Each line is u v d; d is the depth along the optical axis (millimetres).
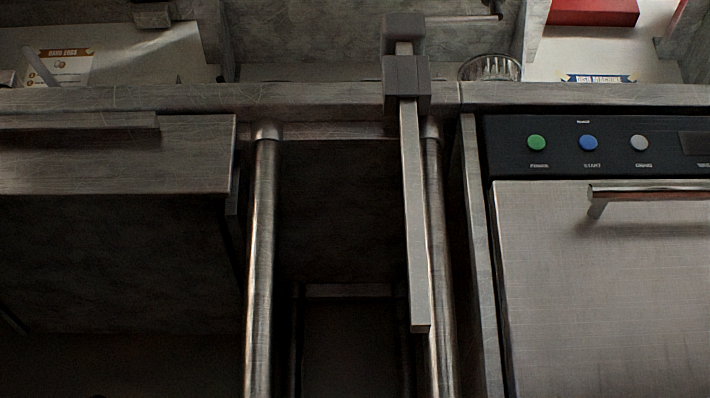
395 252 1385
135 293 1229
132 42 1878
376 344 1498
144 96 991
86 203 965
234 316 1326
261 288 890
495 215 913
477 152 982
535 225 901
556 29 1934
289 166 1120
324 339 1500
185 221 1014
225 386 1445
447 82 1014
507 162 945
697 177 949
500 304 886
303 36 1768
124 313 1308
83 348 1473
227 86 1002
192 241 1066
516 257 879
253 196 958
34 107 978
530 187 927
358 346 1495
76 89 995
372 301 1544
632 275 870
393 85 951
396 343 1437
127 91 994
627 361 816
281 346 1490
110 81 1814
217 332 1397
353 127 1019
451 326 876
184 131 978
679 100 1011
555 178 943
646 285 864
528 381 804
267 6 1677
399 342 1434
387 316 1528
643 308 849
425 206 953
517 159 947
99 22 1907
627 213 912
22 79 1813
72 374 1445
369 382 1458
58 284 1194
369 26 1745
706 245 892
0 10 1843
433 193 961
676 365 814
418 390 1452
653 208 916
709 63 1737
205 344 1487
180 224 1021
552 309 847
